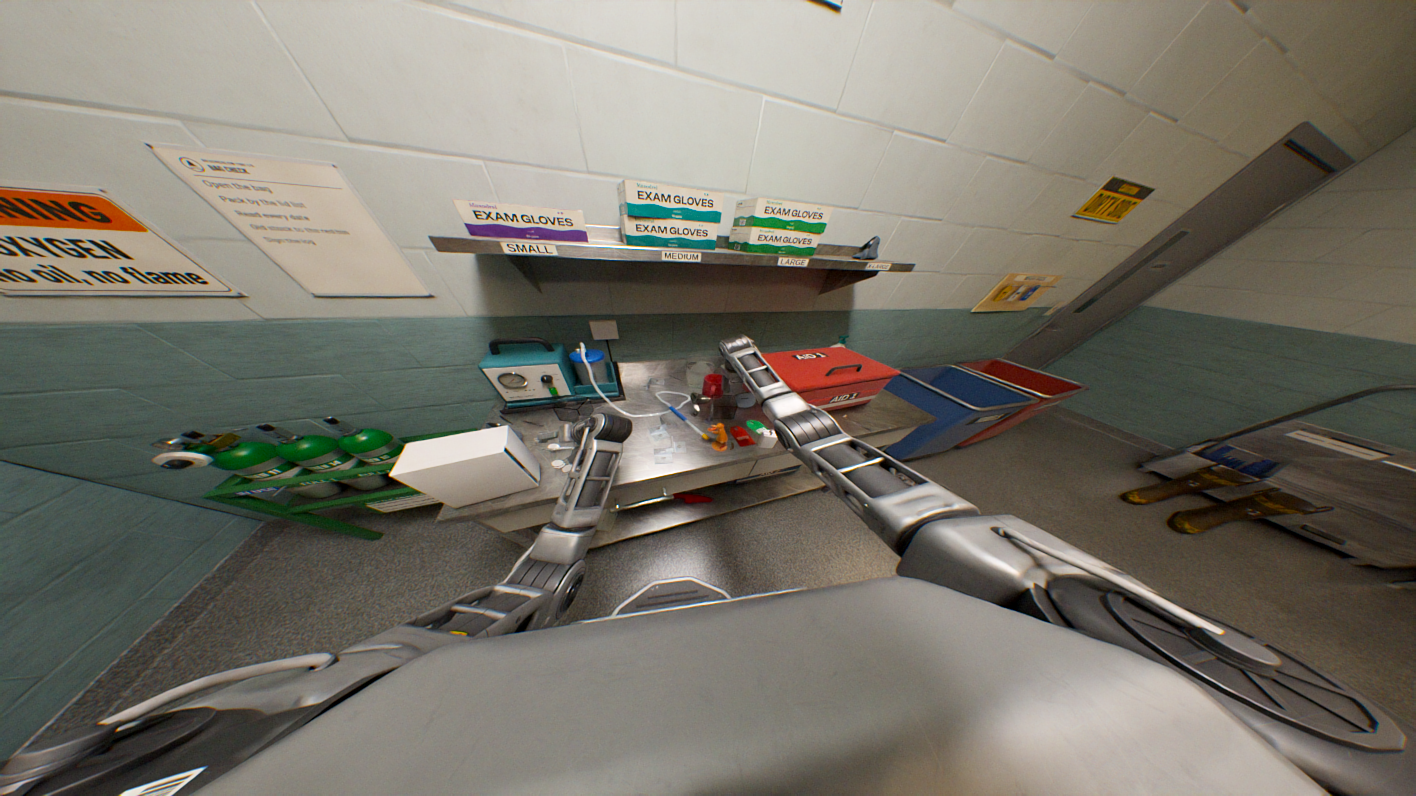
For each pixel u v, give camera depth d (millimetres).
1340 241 1444
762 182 680
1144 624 121
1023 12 574
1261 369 1684
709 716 70
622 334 908
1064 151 854
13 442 651
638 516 1133
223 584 968
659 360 1036
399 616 942
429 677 83
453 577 1054
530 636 99
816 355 949
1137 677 78
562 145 531
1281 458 1670
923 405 1455
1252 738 68
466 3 394
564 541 365
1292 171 1275
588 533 391
